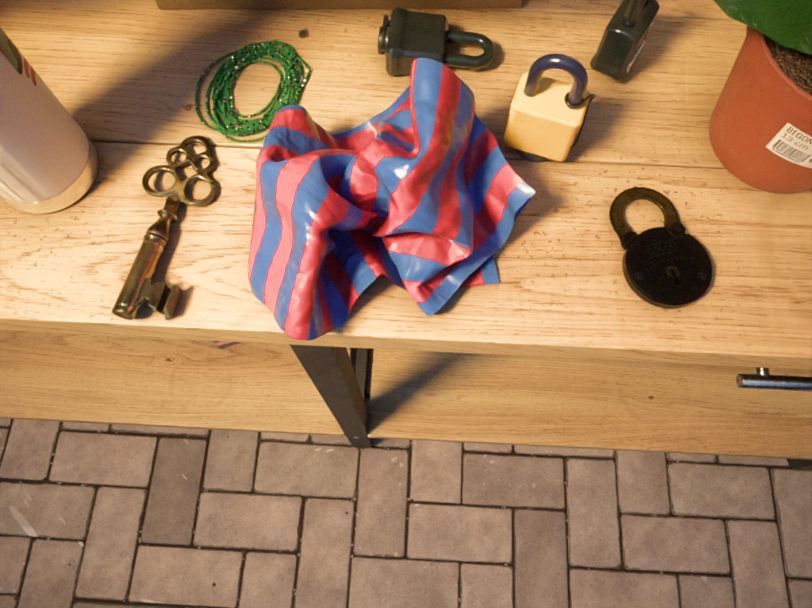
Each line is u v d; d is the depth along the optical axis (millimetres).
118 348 1151
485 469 1249
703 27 499
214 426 1100
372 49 490
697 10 505
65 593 1168
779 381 486
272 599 1165
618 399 1117
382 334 407
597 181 448
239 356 1146
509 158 457
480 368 1138
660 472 1247
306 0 496
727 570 1184
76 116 468
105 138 461
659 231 423
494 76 481
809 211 439
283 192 361
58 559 1189
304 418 1105
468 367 1138
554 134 415
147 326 410
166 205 427
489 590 1170
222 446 1265
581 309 413
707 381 1129
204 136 461
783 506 1223
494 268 420
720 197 443
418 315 411
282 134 392
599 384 1127
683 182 447
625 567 1187
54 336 1160
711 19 502
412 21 466
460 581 1179
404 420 1104
